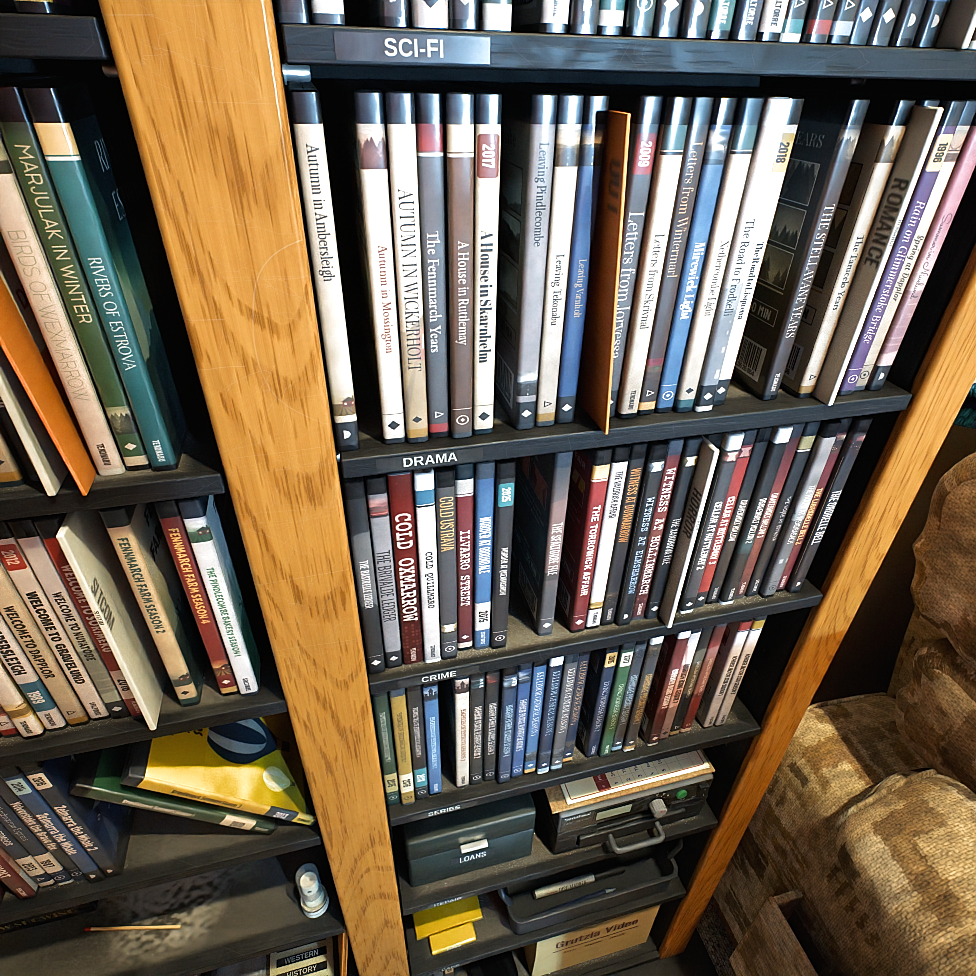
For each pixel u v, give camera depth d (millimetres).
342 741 473
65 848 479
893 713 802
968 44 299
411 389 338
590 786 696
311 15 247
